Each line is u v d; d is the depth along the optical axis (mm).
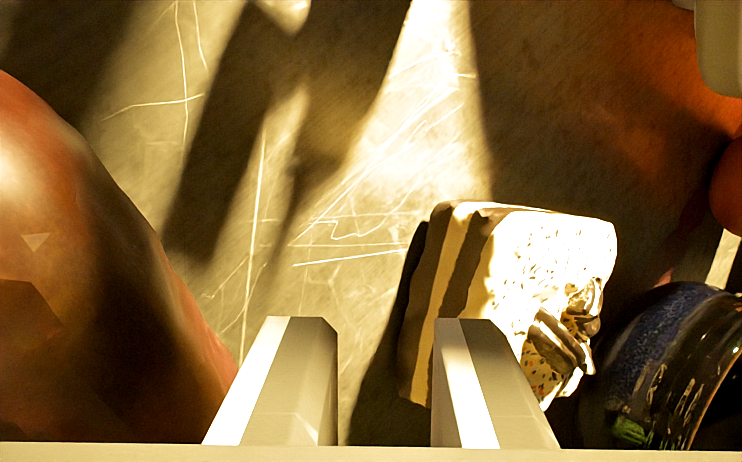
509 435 72
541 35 314
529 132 330
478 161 313
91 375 145
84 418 148
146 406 156
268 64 232
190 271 236
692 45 400
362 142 267
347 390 304
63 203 140
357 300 291
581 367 317
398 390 310
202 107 221
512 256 274
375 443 327
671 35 383
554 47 323
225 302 249
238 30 221
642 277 446
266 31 228
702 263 499
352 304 290
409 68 271
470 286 281
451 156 301
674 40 386
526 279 284
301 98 244
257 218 247
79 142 159
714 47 330
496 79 304
